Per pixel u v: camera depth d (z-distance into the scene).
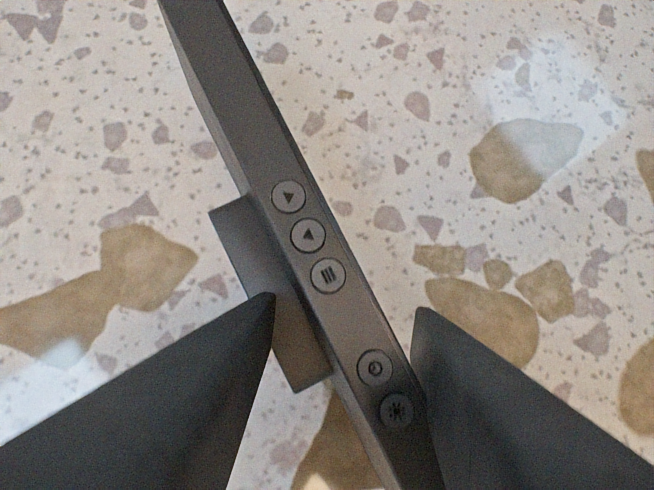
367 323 0.107
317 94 0.185
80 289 0.164
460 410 0.080
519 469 0.057
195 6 0.117
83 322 0.162
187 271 0.168
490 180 0.184
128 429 0.055
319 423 0.163
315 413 0.163
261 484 0.157
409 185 0.181
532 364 0.173
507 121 0.190
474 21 0.197
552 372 0.173
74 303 0.163
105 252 0.167
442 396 0.093
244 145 0.112
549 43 0.198
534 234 0.182
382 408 0.103
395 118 0.186
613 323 0.178
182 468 0.053
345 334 0.106
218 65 0.115
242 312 0.107
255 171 0.111
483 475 0.067
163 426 0.056
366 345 0.106
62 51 0.179
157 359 0.076
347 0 0.193
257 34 0.187
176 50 0.142
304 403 0.163
